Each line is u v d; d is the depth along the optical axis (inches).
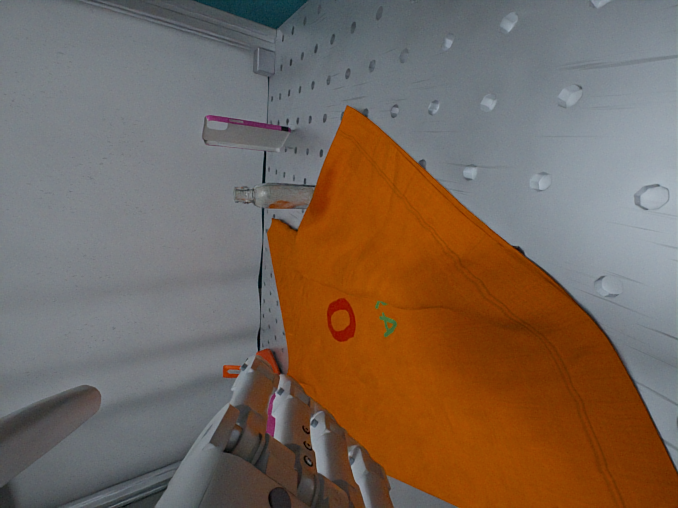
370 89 12.45
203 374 31.27
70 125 19.15
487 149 8.10
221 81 22.50
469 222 8.64
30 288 21.14
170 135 22.26
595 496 6.32
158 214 23.92
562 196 6.61
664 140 5.14
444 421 10.03
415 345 11.04
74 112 18.94
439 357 10.05
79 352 24.13
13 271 20.13
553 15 6.47
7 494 25.23
